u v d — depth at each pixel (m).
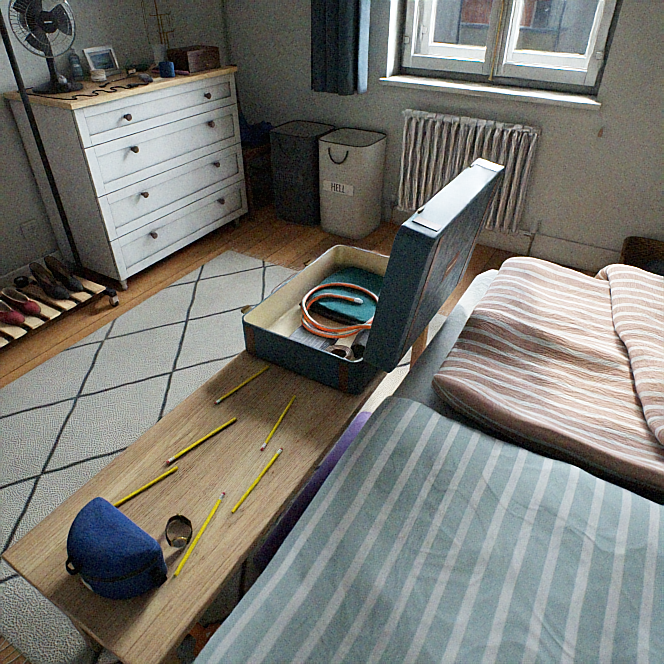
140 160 2.346
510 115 2.563
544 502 0.815
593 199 2.566
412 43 2.746
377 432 0.892
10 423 1.804
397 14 2.671
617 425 1.012
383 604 0.679
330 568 0.694
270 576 0.689
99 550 0.826
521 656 0.630
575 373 1.155
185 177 2.623
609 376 1.136
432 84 2.647
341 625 0.654
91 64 2.350
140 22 2.625
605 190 2.515
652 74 2.177
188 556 0.940
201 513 1.020
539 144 2.564
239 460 1.130
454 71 2.711
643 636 0.658
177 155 2.531
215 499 1.047
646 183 2.405
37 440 1.740
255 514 1.019
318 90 2.744
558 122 2.467
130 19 2.571
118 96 2.120
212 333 2.254
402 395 1.181
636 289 1.342
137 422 1.814
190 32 2.922
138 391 1.947
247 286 2.585
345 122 3.056
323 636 0.637
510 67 2.562
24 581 1.337
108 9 2.452
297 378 1.356
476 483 0.851
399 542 0.755
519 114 2.539
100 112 2.088
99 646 1.193
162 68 2.370
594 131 2.407
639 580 0.717
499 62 2.575
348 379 1.271
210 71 2.542
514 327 1.243
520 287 1.434
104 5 2.429
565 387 1.121
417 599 0.694
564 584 0.711
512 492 0.839
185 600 0.877
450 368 1.162
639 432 0.996
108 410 1.862
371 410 1.871
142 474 1.097
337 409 1.262
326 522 0.747
